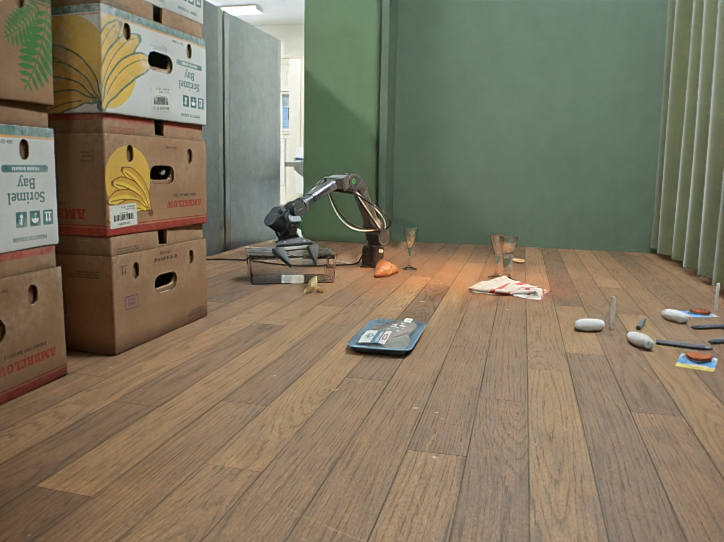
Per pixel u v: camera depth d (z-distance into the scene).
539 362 1.305
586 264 2.752
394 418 0.997
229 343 1.407
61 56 1.220
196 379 1.162
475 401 1.076
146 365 1.237
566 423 0.985
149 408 1.015
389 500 0.745
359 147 3.333
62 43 1.215
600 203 3.240
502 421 0.990
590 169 3.227
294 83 7.786
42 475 0.781
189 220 1.537
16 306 1.027
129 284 1.321
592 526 0.692
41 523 0.674
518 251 3.167
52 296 1.114
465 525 0.693
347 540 0.661
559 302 1.922
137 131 1.329
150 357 1.290
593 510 0.726
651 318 1.724
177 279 1.503
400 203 3.494
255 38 3.337
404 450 0.882
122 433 0.916
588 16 3.120
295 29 10.006
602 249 3.271
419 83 3.372
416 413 1.019
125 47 1.259
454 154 3.384
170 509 0.713
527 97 3.250
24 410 0.990
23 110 1.034
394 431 0.946
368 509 0.724
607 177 3.213
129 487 0.760
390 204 3.439
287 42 10.068
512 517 0.710
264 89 3.495
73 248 1.285
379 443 0.903
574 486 0.783
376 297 1.950
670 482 0.793
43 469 0.797
